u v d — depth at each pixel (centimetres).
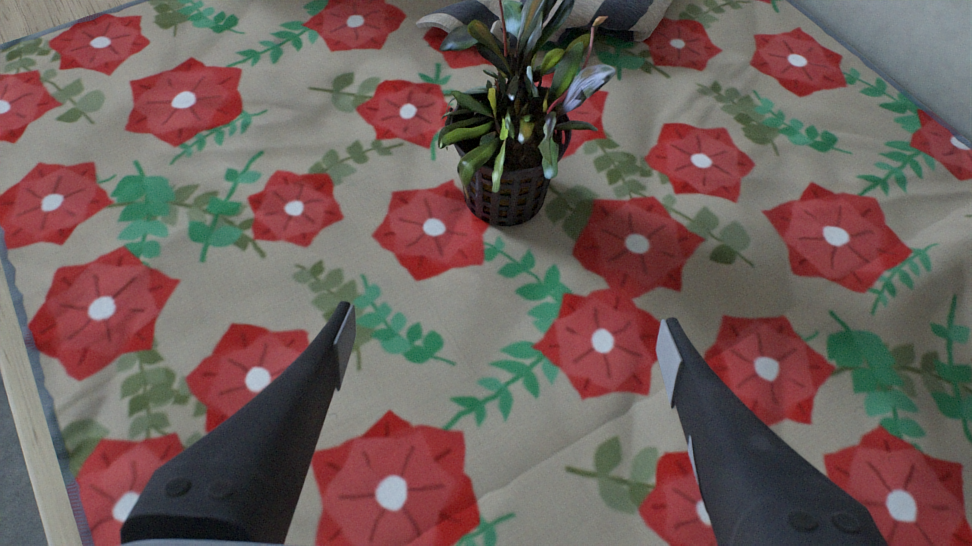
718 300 33.8
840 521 12.4
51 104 39.1
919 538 28.1
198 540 11.5
